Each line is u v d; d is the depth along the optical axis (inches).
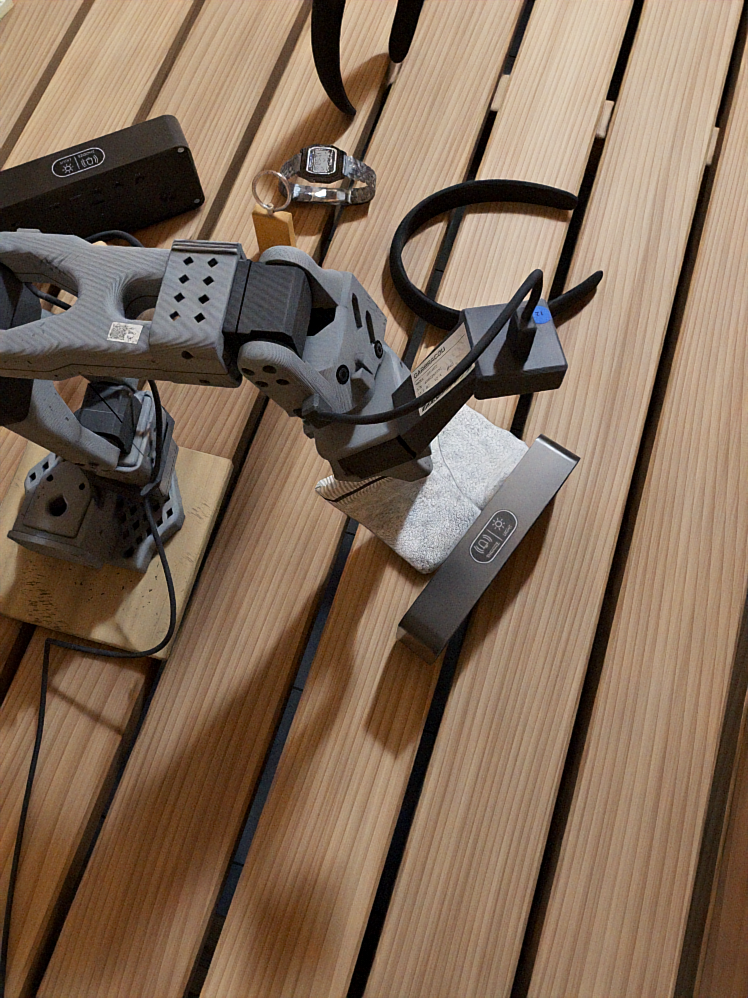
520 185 24.98
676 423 23.47
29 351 12.58
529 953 20.08
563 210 25.68
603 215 25.63
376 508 20.98
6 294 13.58
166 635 19.20
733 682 22.62
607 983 19.12
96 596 21.35
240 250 12.62
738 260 25.13
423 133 26.59
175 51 28.28
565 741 20.78
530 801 20.34
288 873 19.83
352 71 27.36
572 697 21.12
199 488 22.27
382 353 14.50
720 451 23.20
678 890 19.73
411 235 25.40
